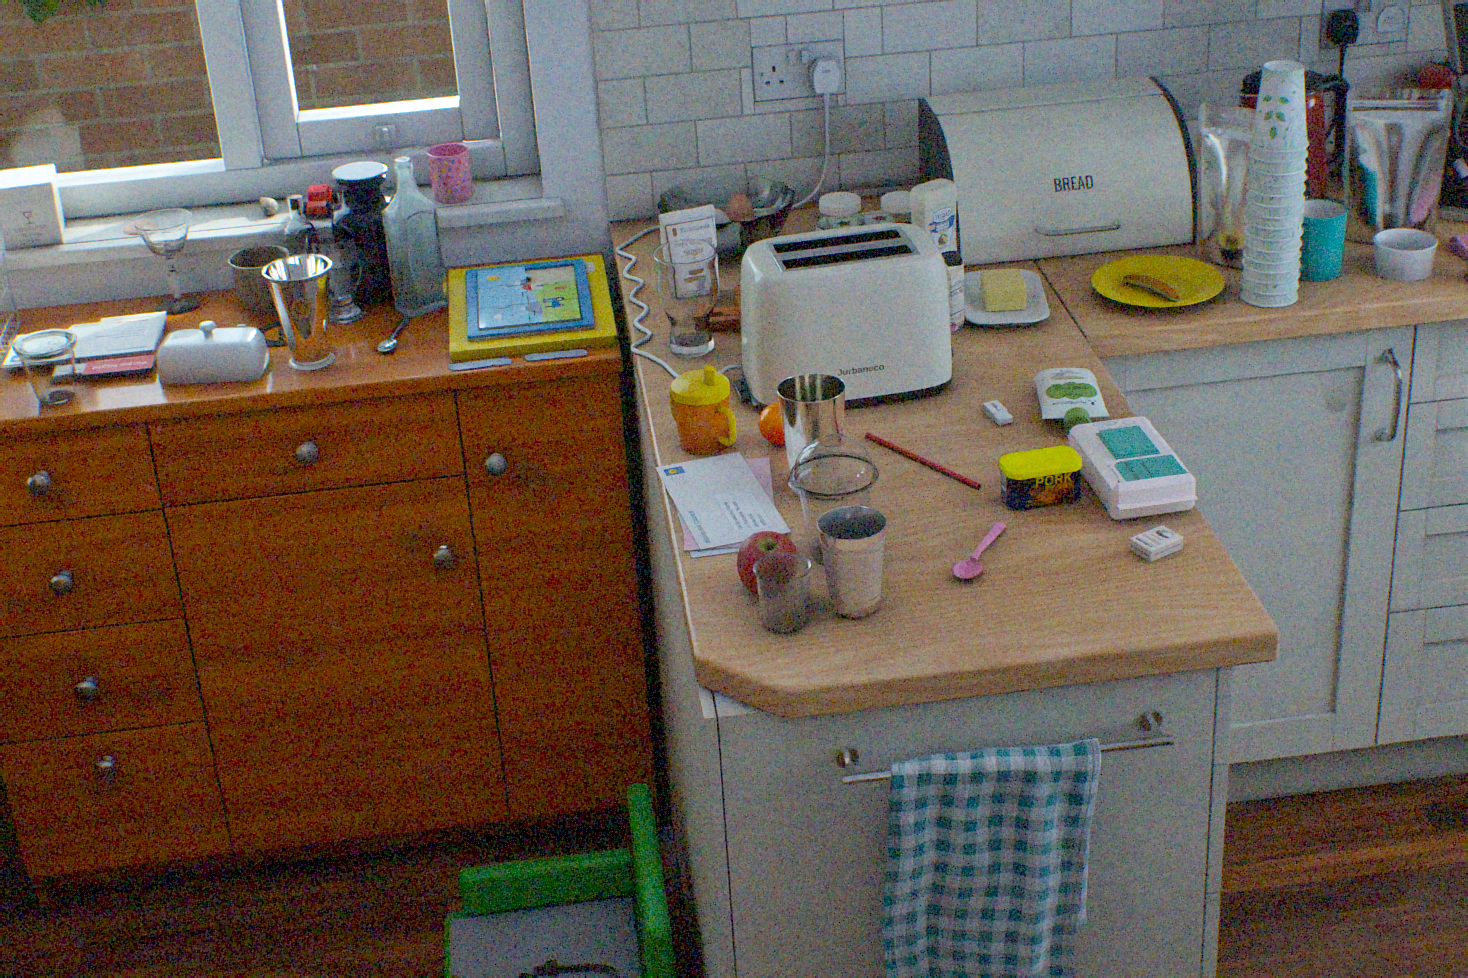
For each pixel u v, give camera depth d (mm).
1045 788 2277
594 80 3345
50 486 3043
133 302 3364
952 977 2390
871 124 3431
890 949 2356
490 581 3235
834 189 3472
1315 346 3061
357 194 3235
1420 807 3451
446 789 3392
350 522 3160
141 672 3227
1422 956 3138
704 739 2283
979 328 3001
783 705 2231
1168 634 2272
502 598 3251
